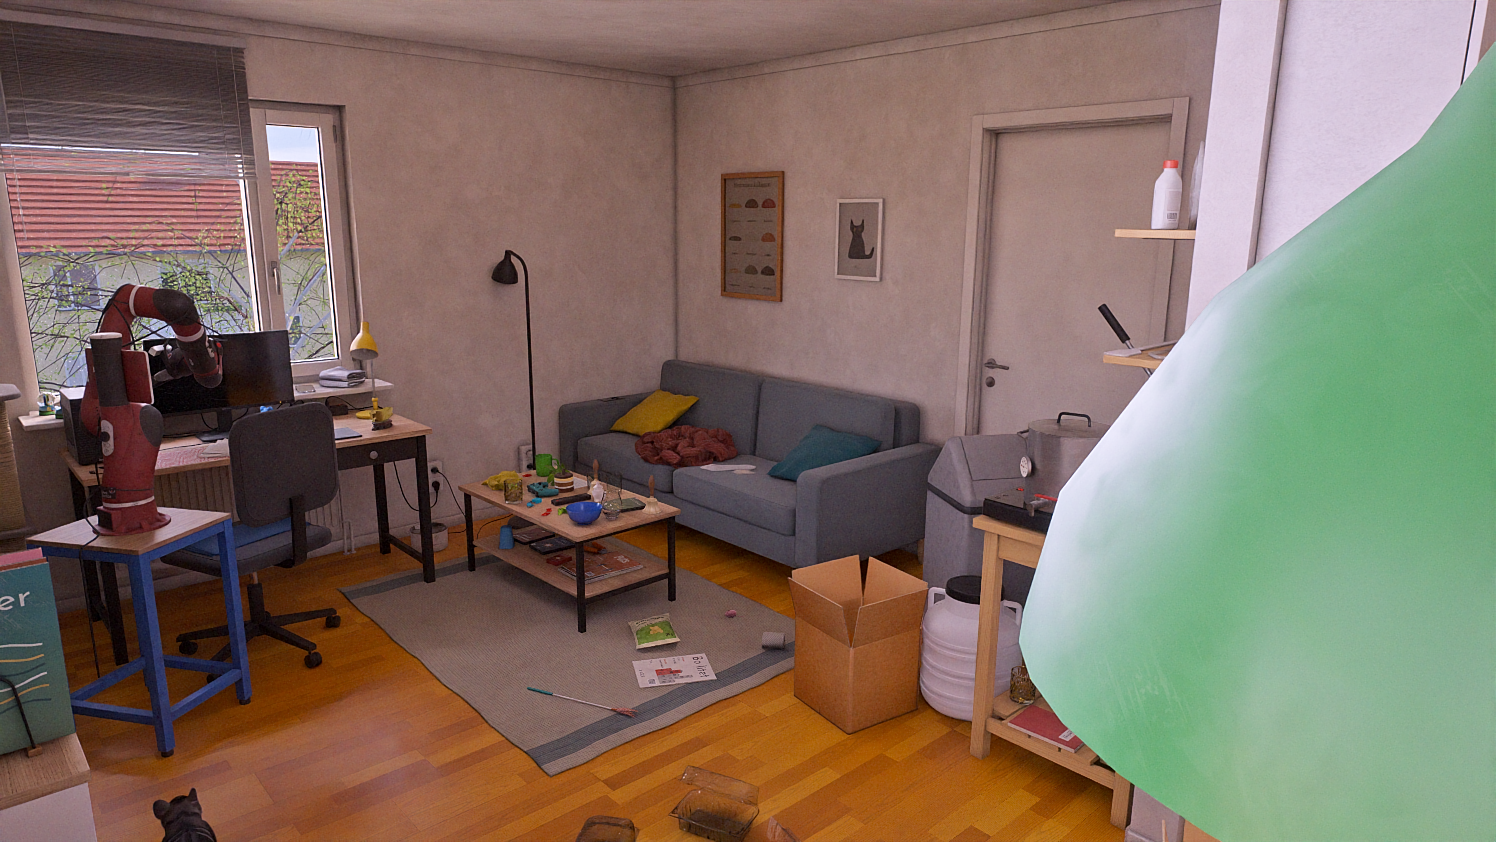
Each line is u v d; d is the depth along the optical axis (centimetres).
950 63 417.4
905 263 451.4
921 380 454.2
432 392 487.7
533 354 524.3
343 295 455.7
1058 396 409.9
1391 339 27.7
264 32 407.4
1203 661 28.4
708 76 533.9
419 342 478.5
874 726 310.4
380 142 449.0
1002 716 289.1
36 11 355.3
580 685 335.0
